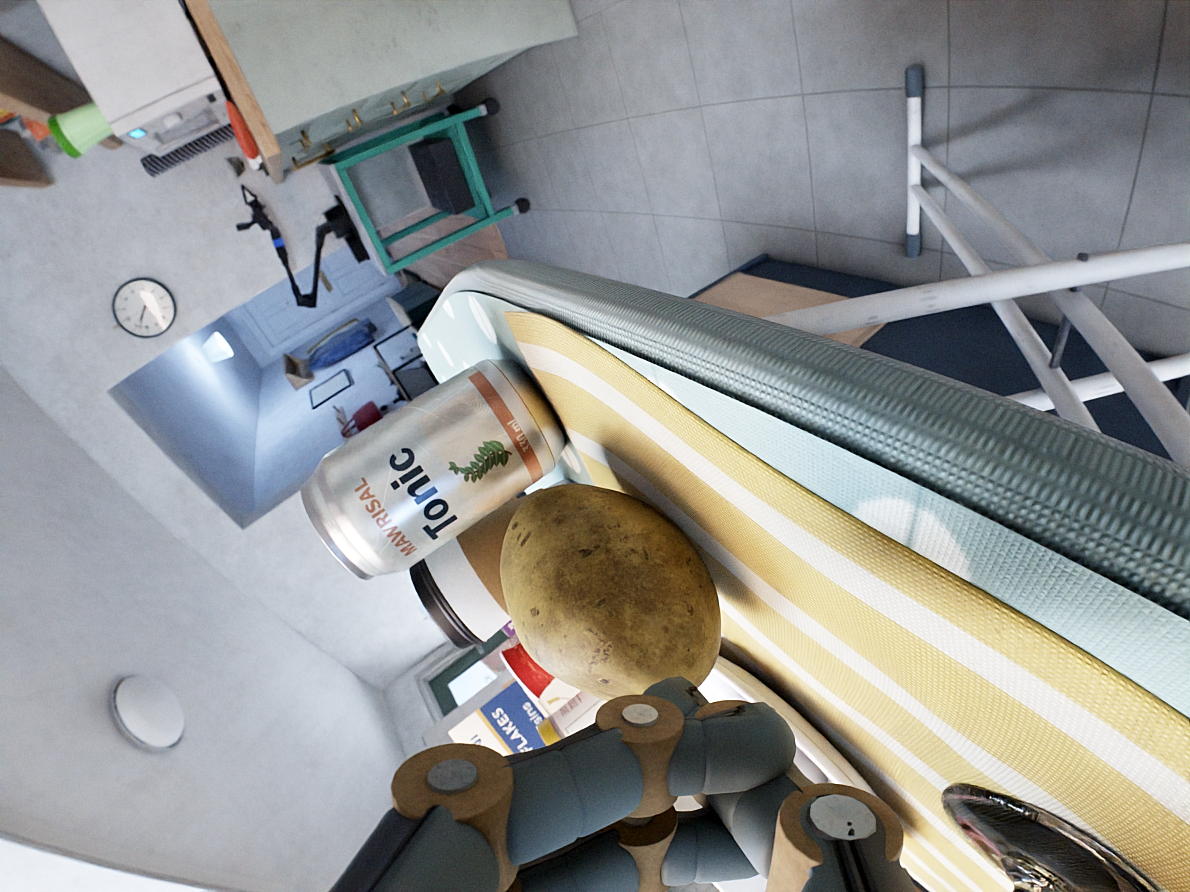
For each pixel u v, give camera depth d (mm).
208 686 1532
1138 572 51
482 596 242
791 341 102
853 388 87
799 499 105
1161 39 390
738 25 839
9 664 794
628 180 1430
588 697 542
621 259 1740
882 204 869
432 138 1850
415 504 190
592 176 1558
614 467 203
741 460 116
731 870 63
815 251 1071
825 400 89
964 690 94
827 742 177
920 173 771
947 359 715
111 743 962
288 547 2351
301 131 981
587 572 144
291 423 3997
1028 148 605
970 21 551
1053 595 63
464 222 2843
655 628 140
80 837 698
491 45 1055
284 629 2430
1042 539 62
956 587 79
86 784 810
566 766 56
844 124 822
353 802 1871
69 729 861
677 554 155
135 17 621
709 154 1128
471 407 202
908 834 191
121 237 1404
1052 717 75
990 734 94
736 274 1122
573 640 139
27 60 696
